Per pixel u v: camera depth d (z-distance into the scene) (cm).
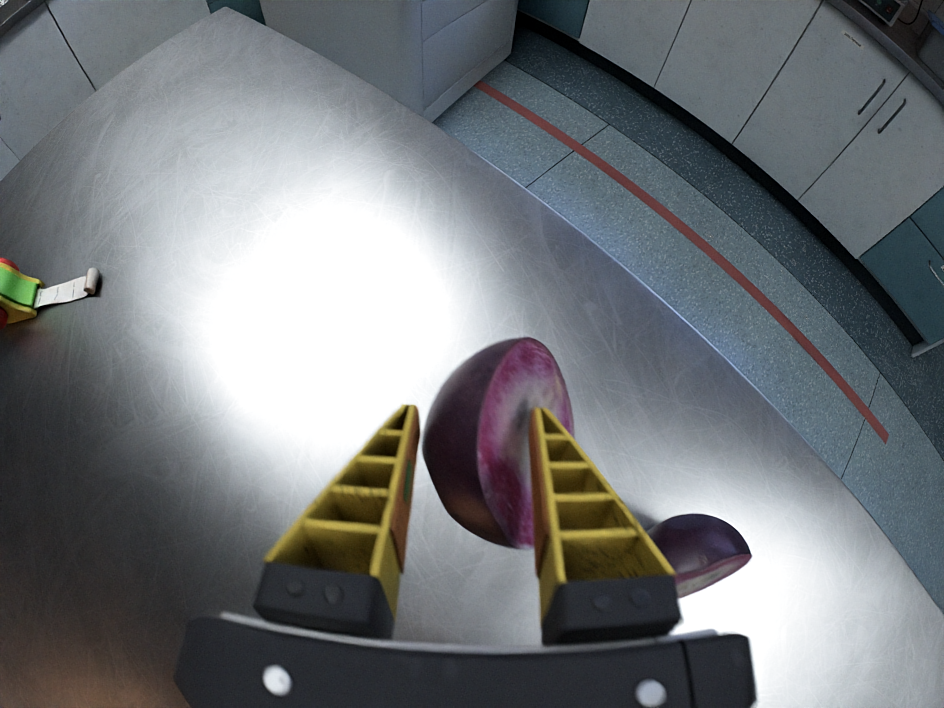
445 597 25.8
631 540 10.9
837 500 29.0
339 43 123.0
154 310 30.9
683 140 165.1
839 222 136.7
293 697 6.6
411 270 33.3
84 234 33.1
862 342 139.1
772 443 30.4
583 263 34.5
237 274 32.4
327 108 39.1
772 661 24.4
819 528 28.2
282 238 33.7
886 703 21.9
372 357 30.8
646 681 7.0
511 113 161.7
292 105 39.2
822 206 138.8
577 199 148.5
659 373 31.8
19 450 25.6
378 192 35.7
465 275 33.4
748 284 142.5
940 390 135.4
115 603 23.0
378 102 39.6
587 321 32.8
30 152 37.2
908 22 89.4
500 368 15.4
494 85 167.5
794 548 27.6
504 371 15.7
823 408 128.4
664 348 32.5
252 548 25.8
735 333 135.3
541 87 169.1
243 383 29.6
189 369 29.6
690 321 135.5
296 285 32.4
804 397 129.3
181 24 121.4
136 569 24.2
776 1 96.1
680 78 148.3
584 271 34.2
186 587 24.3
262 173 35.9
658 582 9.3
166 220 33.9
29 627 20.5
